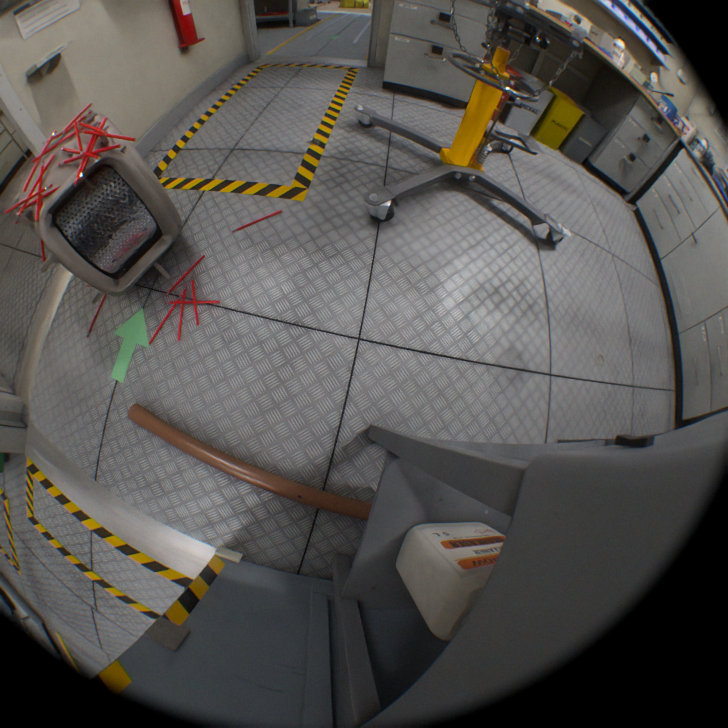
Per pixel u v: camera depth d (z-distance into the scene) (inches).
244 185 38.12
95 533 17.93
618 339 26.95
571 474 2.72
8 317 30.10
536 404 24.77
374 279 31.56
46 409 24.36
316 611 11.72
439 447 9.65
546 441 22.72
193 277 32.07
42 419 23.66
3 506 14.39
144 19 23.65
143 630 10.69
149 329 29.41
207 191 38.05
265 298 30.80
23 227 39.72
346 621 8.88
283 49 69.73
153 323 29.71
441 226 34.75
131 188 20.35
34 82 13.14
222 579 14.39
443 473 8.41
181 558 18.32
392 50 40.56
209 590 12.18
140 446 23.85
